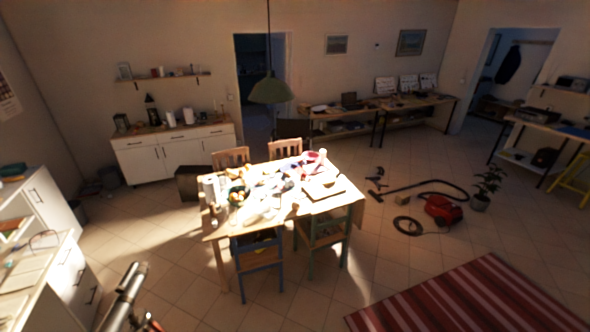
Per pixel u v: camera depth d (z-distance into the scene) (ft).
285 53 13.205
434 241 8.699
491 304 6.726
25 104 8.922
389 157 14.155
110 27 9.716
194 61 11.315
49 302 5.335
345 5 12.596
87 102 10.576
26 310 4.344
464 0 14.590
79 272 6.220
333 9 12.473
